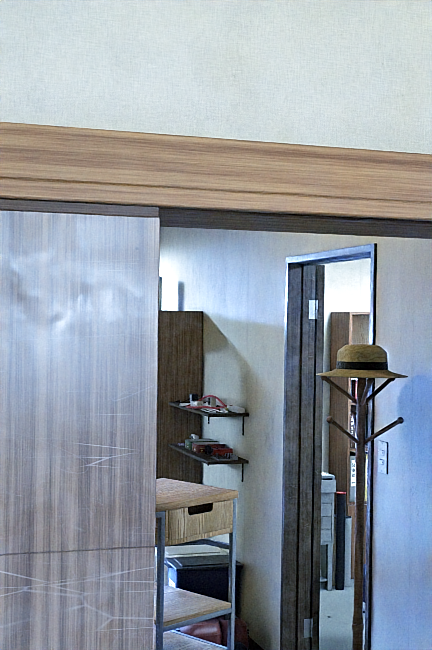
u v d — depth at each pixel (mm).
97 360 834
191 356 6237
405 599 3755
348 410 6851
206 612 4432
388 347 3915
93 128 876
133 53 887
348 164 891
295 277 4910
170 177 841
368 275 7244
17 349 814
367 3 957
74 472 828
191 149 846
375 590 3989
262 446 5232
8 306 811
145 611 848
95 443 834
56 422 824
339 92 949
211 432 6074
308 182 879
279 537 4984
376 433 3640
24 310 815
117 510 840
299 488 4917
